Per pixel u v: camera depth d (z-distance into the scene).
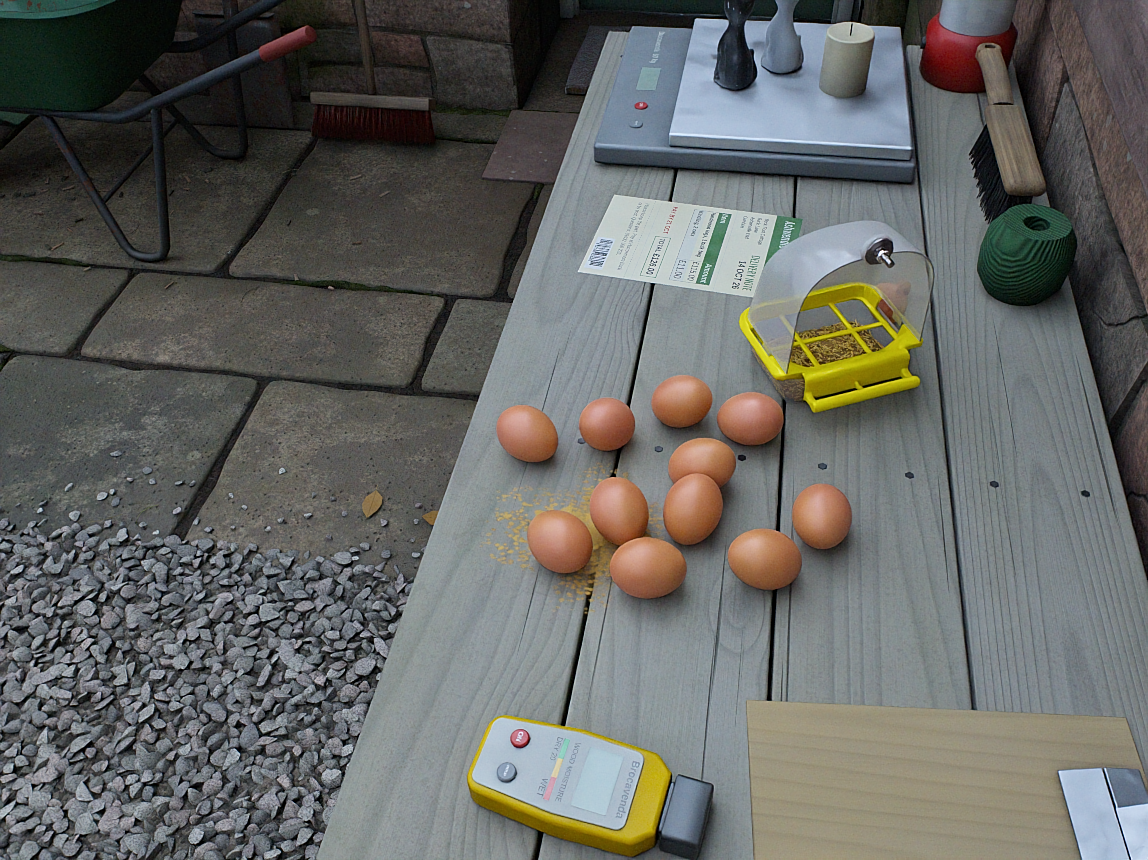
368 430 2.006
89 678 1.630
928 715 0.681
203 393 2.098
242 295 2.326
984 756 0.660
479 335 2.199
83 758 1.543
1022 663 0.711
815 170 1.142
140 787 1.497
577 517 0.816
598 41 3.134
